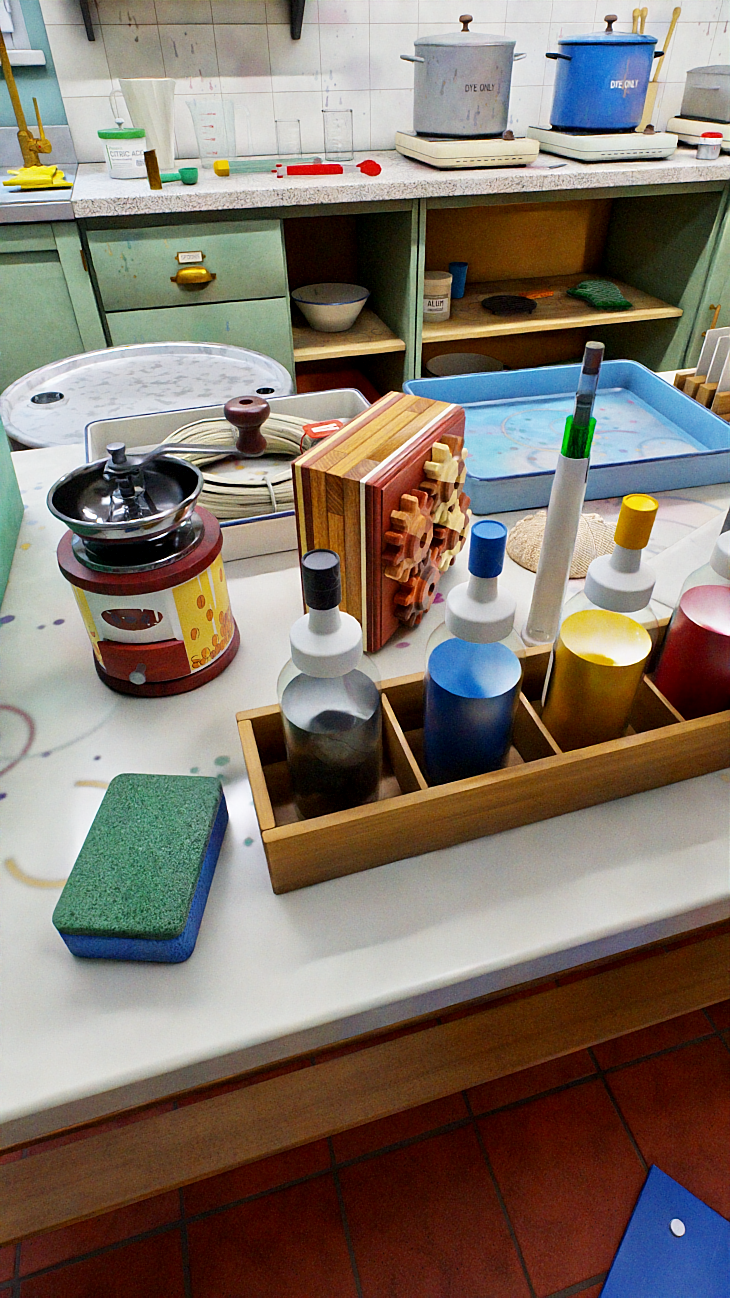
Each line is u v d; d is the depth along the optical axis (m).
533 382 0.878
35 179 1.657
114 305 1.763
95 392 1.194
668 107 2.401
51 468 0.764
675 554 0.626
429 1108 1.024
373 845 0.378
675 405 0.817
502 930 0.365
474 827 0.398
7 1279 0.885
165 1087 0.330
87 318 1.762
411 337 2.045
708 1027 1.103
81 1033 0.329
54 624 0.560
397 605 0.527
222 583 0.491
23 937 0.364
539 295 2.387
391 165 1.974
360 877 0.389
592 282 2.439
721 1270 0.875
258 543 0.622
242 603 0.579
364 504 0.448
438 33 2.097
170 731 0.472
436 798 0.369
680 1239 0.898
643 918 0.371
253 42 1.992
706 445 0.776
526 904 0.376
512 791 0.386
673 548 0.634
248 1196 0.948
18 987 0.345
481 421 0.840
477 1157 0.977
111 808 0.386
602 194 1.947
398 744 0.408
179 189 1.682
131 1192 0.732
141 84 1.794
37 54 1.868
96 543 0.431
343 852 0.374
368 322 2.242
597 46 1.890
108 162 1.796
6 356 1.772
